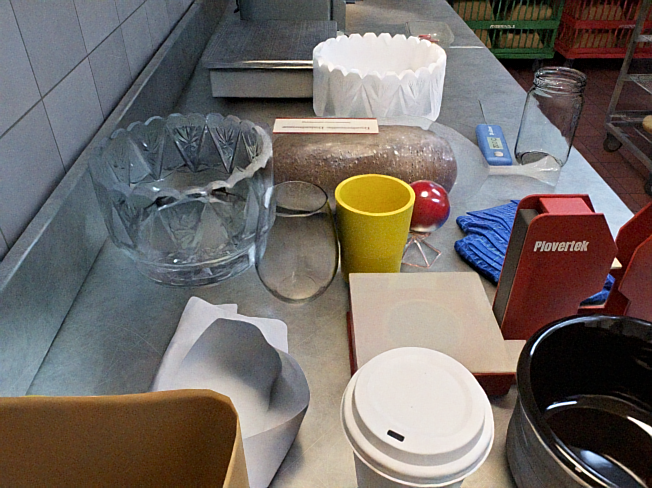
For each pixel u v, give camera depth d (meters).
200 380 0.469
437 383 0.329
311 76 0.972
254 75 0.971
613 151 2.814
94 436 0.115
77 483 0.126
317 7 1.359
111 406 0.109
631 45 2.524
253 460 0.374
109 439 0.116
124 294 0.579
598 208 0.721
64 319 0.548
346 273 0.576
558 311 0.469
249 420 0.438
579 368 0.445
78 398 0.108
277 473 0.415
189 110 0.982
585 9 3.523
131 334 0.532
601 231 0.419
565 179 0.784
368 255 0.540
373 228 0.517
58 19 0.634
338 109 0.785
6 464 0.121
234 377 0.482
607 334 0.423
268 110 0.983
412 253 0.640
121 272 0.609
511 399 0.471
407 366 0.340
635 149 2.508
